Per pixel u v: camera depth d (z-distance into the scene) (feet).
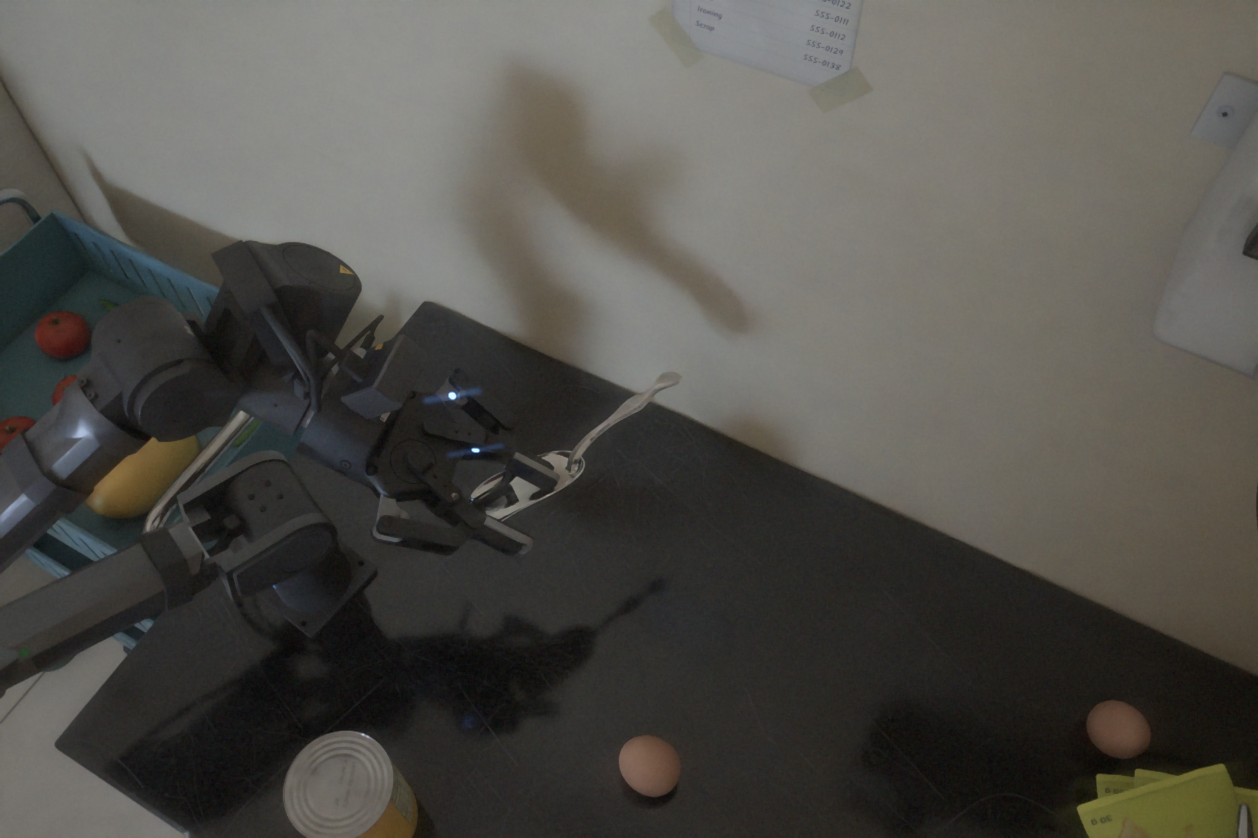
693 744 2.742
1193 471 2.399
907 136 2.094
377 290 3.715
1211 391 2.196
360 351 2.382
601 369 3.364
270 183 3.514
